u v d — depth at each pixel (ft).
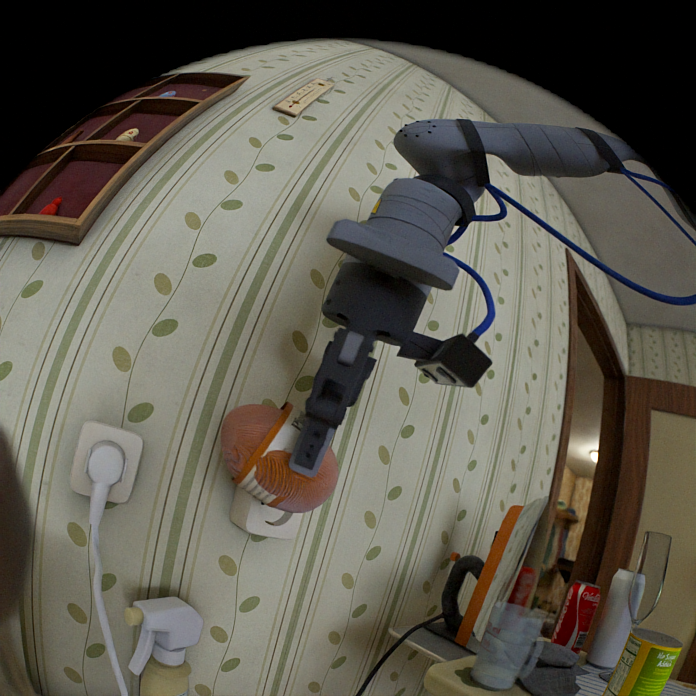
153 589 1.189
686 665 2.708
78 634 1.016
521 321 2.321
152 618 0.937
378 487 1.719
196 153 0.906
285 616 1.534
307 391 1.435
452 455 1.999
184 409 1.173
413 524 1.896
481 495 2.229
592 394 9.049
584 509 18.545
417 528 1.919
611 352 4.283
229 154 0.989
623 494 4.469
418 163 0.739
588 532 4.972
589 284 3.481
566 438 2.952
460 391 1.970
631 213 2.373
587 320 3.892
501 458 2.316
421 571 1.998
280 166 1.136
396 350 1.661
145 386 1.079
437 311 1.787
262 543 1.424
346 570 1.686
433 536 2.007
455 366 0.776
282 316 1.316
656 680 0.620
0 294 0.633
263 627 1.478
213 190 1.019
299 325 1.364
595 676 1.248
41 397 0.860
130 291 0.968
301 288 1.337
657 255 2.784
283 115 1.031
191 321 1.124
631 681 0.691
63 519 0.967
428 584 2.056
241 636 1.423
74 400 0.938
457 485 2.064
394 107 1.362
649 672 0.647
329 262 1.383
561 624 1.624
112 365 0.995
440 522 2.024
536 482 2.706
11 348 0.740
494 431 2.224
